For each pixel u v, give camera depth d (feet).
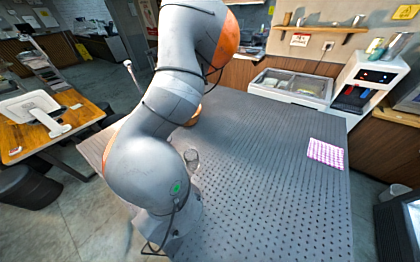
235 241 1.669
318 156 2.469
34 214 4.667
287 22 4.639
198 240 1.695
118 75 13.983
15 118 3.432
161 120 1.039
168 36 0.952
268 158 2.509
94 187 5.267
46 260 3.780
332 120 3.171
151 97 0.980
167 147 1.067
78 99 5.703
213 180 2.254
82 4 19.050
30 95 3.423
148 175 0.886
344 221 1.759
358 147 4.482
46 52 15.306
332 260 1.507
